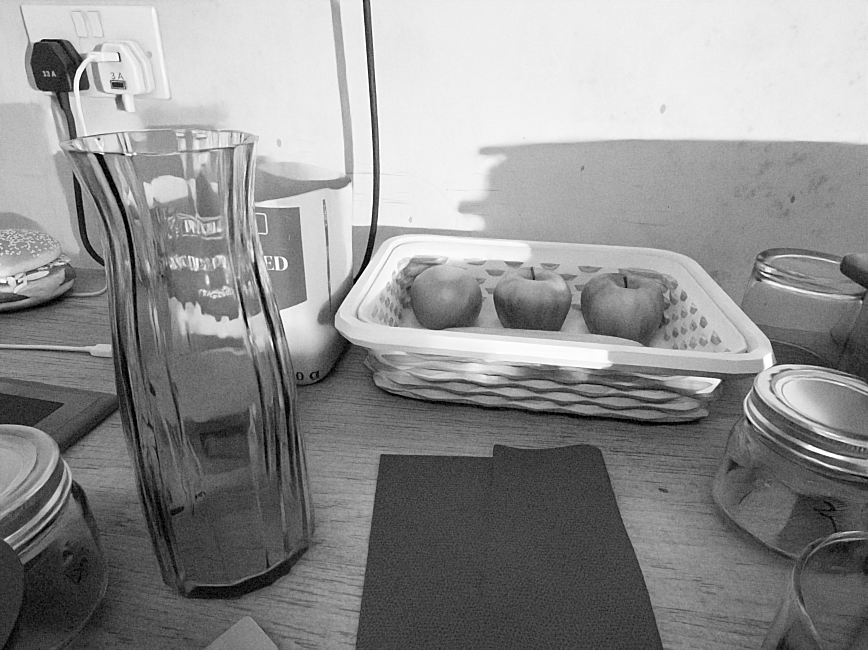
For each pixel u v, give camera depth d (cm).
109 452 34.8
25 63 57.9
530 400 38.2
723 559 28.2
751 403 28.7
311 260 37.6
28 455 22.6
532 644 23.6
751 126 50.8
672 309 48.7
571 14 49.0
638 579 25.9
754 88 49.5
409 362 37.7
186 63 55.5
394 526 29.6
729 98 50.1
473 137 54.7
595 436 37.2
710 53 48.8
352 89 54.4
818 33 47.0
